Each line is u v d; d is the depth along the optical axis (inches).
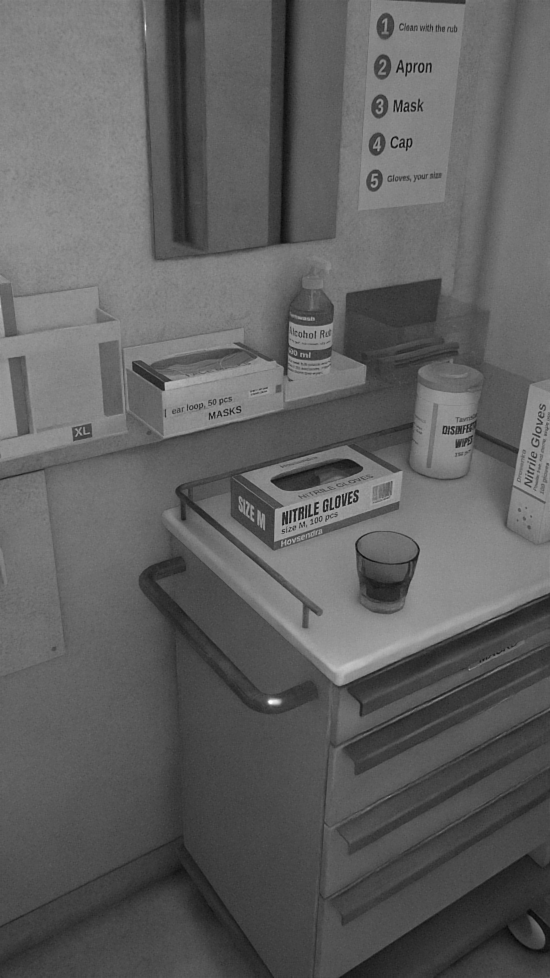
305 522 50.79
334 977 53.90
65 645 59.03
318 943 51.58
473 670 48.48
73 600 57.90
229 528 52.48
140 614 61.67
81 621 58.98
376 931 54.57
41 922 68.53
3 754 59.82
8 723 58.99
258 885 57.10
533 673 49.95
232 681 44.24
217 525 49.31
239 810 56.70
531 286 63.29
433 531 52.61
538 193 60.79
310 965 53.09
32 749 61.09
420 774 49.81
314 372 56.74
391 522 53.51
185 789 64.77
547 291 62.19
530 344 64.68
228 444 59.95
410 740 45.35
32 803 63.14
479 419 71.05
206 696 56.69
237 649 50.79
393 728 45.61
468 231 64.57
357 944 53.85
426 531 52.60
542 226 61.19
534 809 60.50
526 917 67.67
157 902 72.83
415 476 59.29
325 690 43.14
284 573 48.14
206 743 58.78
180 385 49.66
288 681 46.29
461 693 48.18
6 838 63.10
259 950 59.90
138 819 70.30
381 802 48.65
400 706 45.81
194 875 66.54
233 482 52.46
